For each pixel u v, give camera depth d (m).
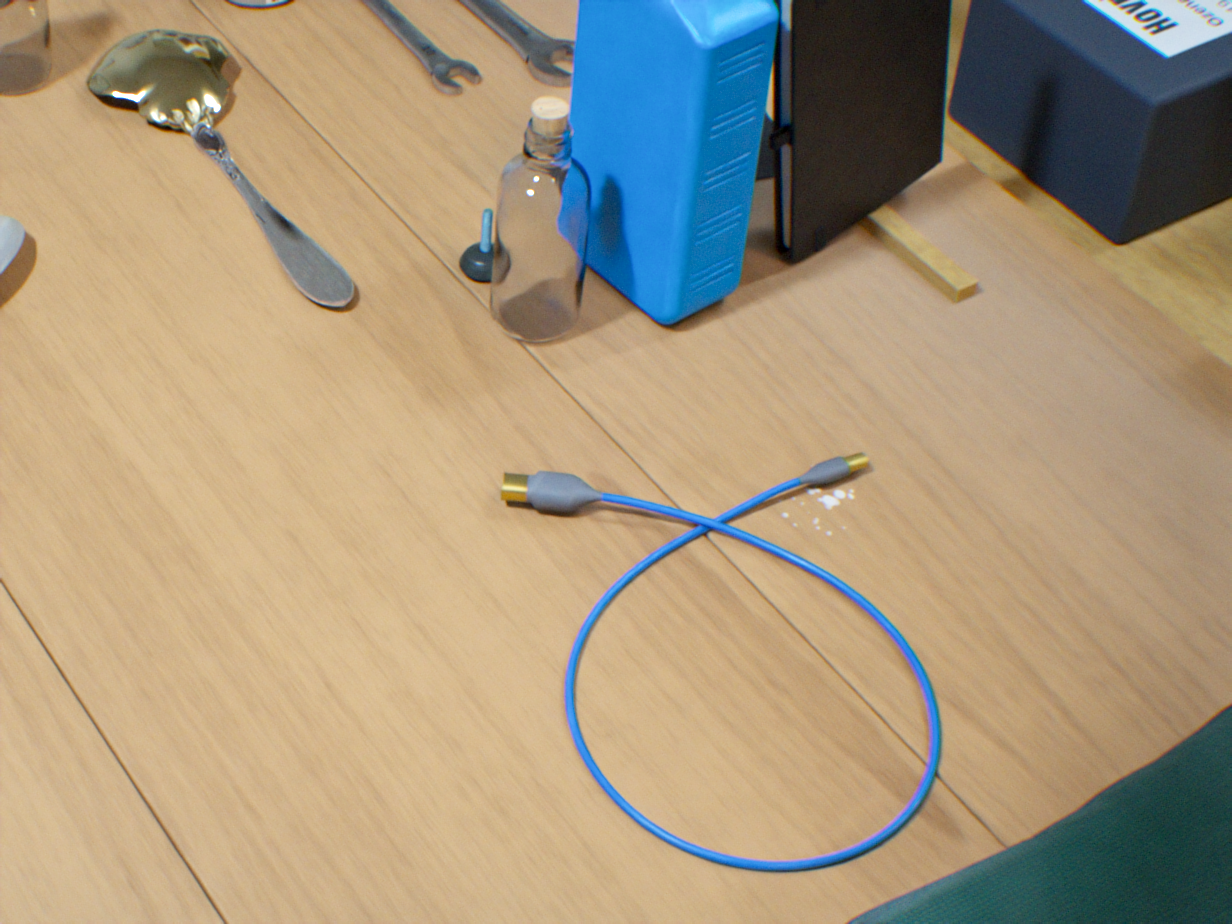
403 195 1.105
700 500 0.961
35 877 0.833
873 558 0.937
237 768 0.867
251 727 0.880
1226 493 0.961
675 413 0.998
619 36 0.978
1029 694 0.887
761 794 0.856
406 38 1.187
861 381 1.010
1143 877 0.781
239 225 1.090
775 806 0.852
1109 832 0.791
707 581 0.930
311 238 1.078
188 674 0.899
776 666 0.898
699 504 0.960
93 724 0.883
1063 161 1.115
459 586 0.929
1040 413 0.995
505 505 0.960
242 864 0.836
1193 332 1.062
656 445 0.984
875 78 1.020
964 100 1.161
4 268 1.047
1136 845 0.788
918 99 1.048
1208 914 0.772
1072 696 0.886
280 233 1.082
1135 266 1.095
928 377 1.012
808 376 1.013
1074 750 0.868
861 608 0.919
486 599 0.924
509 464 0.977
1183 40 1.083
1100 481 0.966
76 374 1.019
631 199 1.013
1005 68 1.128
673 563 0.937
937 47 1.035
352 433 0.991
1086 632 0.909
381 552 0.943
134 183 1.113
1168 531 0.946
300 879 0.832
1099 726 0.876
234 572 0.936
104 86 1.147
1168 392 1.003
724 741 0.873
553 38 1.193
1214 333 1.061
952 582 0.928
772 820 0.847
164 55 1.149
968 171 1.112
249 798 0.857
